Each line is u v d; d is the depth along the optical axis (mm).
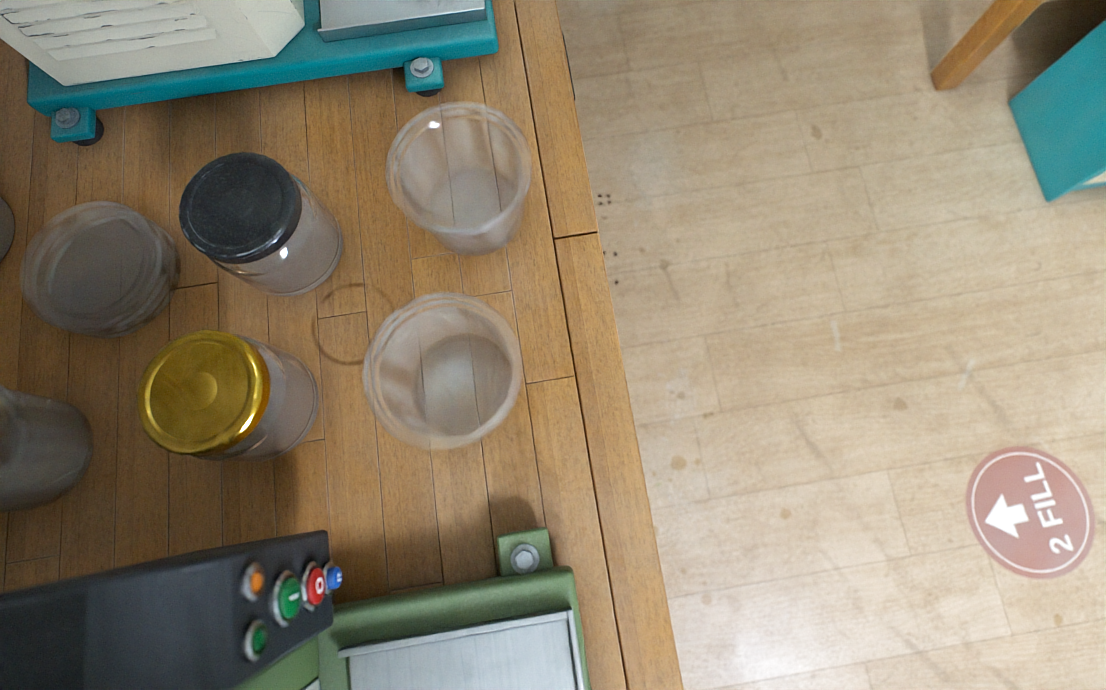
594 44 1538
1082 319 1353
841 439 1291
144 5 435
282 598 316
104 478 461
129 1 431
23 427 471
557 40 555
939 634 1197
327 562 386
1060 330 1347
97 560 447
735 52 1530
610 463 462
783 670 1183
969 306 1362
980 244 1398
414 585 441
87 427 471
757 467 1278
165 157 528
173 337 488
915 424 1298
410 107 539
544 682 384
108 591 246
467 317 491
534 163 525
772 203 1427
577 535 449
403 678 385
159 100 523
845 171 1446
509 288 497
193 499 457
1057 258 1389
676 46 1535
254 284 499
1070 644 1191
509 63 550
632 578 442
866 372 1327
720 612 1209
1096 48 1241
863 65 1518
